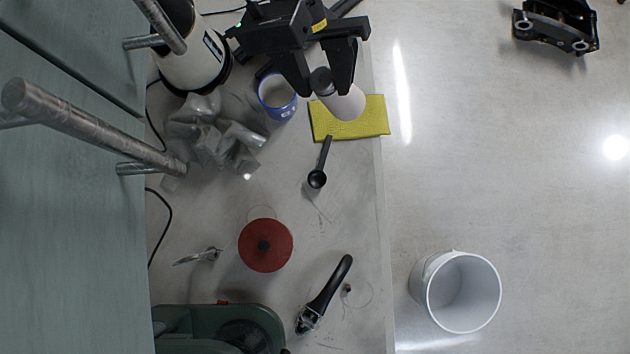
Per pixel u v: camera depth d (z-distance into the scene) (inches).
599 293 67.06
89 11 8.15
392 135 70.47
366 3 73.48
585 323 66.41
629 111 71.35
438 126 70.68
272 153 34.11
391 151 70.15
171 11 26.36
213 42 30.63
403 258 68.05
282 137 34.27
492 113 71.02
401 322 66.79
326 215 33.53
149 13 8.48
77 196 7.74
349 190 33.76
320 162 33.33
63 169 7.25
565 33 63.23
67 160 7.41
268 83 32.29
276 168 33.97
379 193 33.74
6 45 5.37
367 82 34.84
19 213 5.77
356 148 34.17
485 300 57.00
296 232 33.37
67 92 7.42
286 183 33.83
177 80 31.48
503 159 70.03
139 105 11.30
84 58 8.07
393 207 69.04
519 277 67.57
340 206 33.61
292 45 14.43
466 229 68.60
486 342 66.26
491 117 70.93
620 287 67.13
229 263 33.07
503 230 68.56
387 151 70.15
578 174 69.74
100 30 8.76
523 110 71.13
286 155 34.09
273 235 29.88
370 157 34.08
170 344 19.58
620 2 73.92
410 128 70.63
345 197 33.70
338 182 33.84
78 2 7.62
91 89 8.47
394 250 68.21
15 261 5.54
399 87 71.49
